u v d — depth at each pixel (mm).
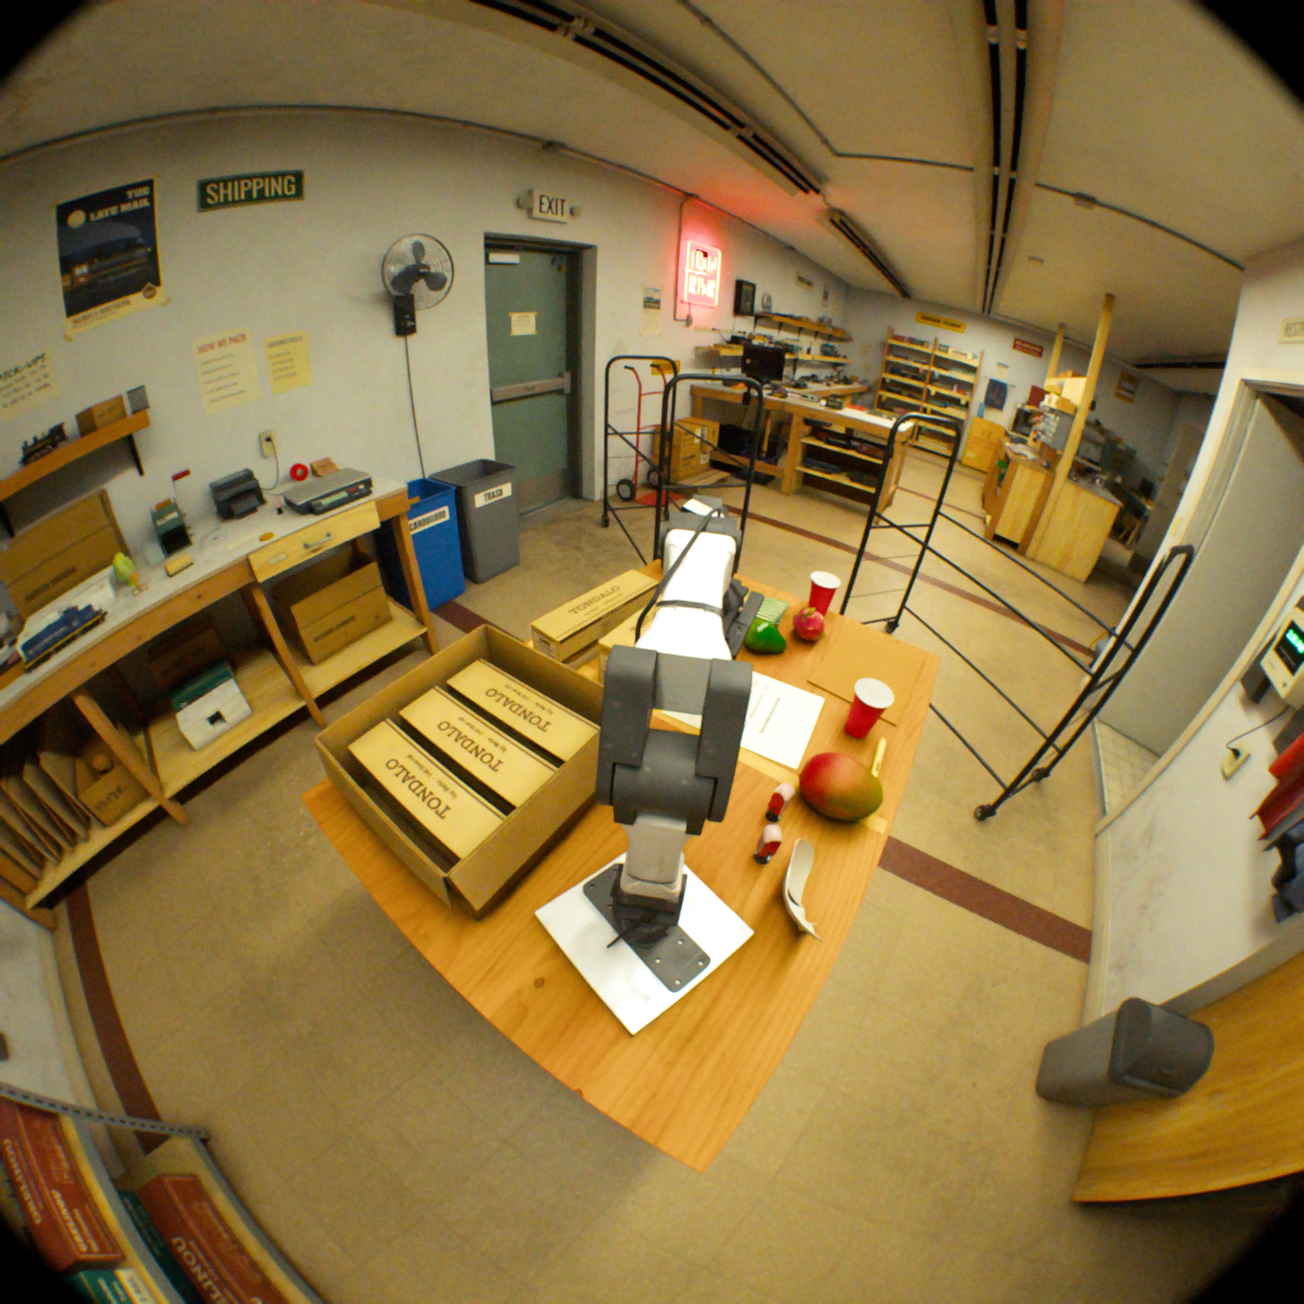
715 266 3595
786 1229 560
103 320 781
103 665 898
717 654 305
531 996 499
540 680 837
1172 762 1080
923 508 4479
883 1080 871
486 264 2306
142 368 1030
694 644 311
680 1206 637
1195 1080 324
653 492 4117
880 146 1379
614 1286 444
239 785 1517
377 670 2137
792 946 562
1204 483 1161
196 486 1470
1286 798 460
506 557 2864
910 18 413
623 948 551
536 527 3460
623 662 292
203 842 1281
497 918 583
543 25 619
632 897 494
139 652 1461
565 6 550
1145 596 859
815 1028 1023
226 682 1542
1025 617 1294
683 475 4212
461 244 1908
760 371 4024
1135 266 1350
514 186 1896
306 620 1743
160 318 986
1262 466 858
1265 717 636
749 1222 588
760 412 2049
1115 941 946
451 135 1432
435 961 520
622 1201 647
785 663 1052
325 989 1000
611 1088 411
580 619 964
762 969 538
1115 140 488
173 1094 559
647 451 4197
